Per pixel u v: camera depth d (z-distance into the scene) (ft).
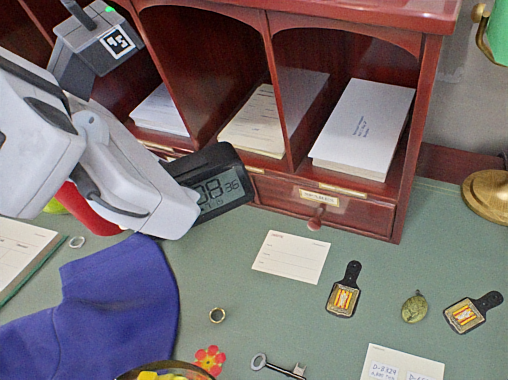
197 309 1.655
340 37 1.805
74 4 0.778
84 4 1.579
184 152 1.800
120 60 0.873
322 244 1.858
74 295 1.688
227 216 1.976
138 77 1.925
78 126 0.975
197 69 1.606
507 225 1.895
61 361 1.503
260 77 2.146
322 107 1.813
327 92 1.828
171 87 1.484
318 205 1.793
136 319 1.568
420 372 1.477
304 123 1.632
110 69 0.870
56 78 0.846
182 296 1.695
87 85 0.881
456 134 2.435
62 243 1.881
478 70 2.045
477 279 1.728
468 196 1.987
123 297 1.679
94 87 1.706
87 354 1.521
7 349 1.481
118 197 0.842
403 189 1.500
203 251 1.843
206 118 1.754
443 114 2.344
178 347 1.552
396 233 1.770
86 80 0.872
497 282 1.717
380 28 1.023
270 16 1.101
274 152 1.718
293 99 1.449
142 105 1.881
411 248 1.838
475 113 2.265
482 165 2.185
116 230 1.890
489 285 1.708
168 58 1.431
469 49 1.971
